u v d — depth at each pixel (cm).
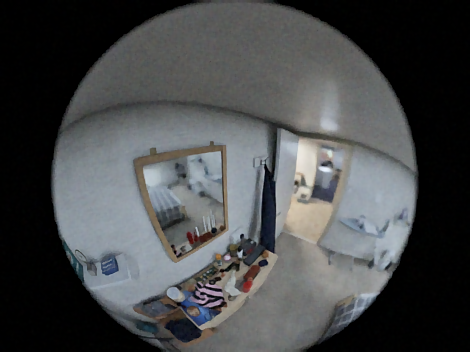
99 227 21.6
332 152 544.7
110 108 18.1
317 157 311.1
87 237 13.9
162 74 15.9
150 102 31.0
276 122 101.2
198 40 7.7
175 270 58.4
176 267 58.9
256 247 102.8
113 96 13.0
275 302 87.5
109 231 26.1
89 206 17.9
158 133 38.9
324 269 115.9
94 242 17.2
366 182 93.4
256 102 47.4
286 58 12.2
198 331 29.0
